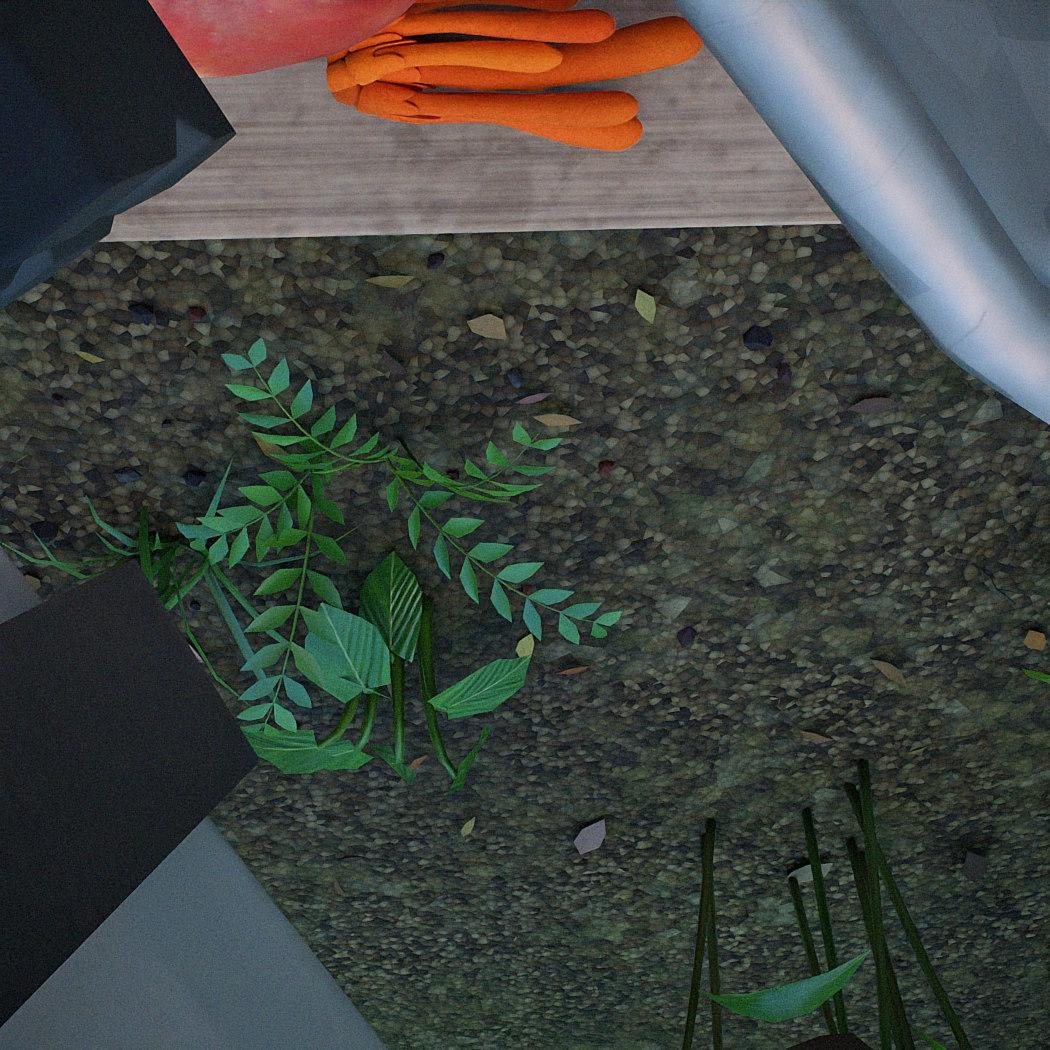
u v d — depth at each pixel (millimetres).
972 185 116
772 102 106
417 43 315
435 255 1428
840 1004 1951
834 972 1856
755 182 358
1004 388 127
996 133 122
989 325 121
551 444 1322
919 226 113
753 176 356
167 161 74
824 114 105
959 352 124
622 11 323
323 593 1556
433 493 1540
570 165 351
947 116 116
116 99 72
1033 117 131
